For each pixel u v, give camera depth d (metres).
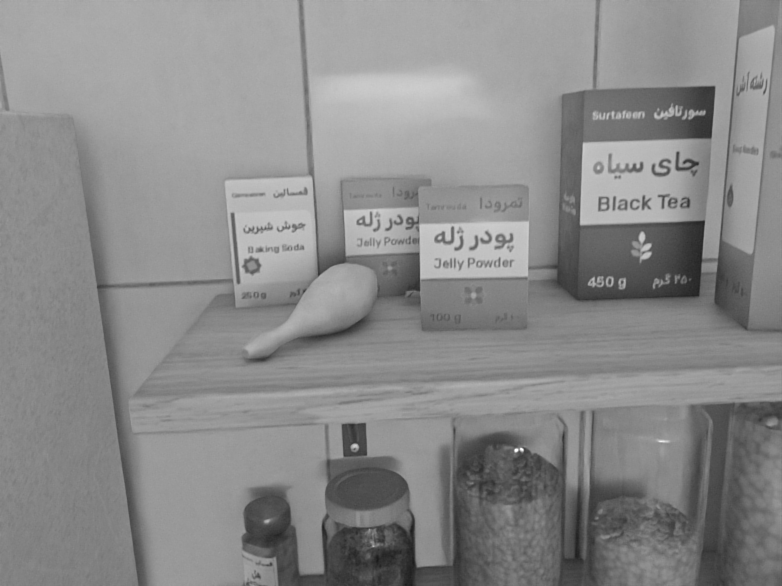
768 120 0.418
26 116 0.442
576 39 0.575
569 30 0.573
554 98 0.585
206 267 0.603
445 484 0.667
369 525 0.560
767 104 0.418
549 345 0.433
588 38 0.575
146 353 0.618
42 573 0.436
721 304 0.503
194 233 0.595
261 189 0.535
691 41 0.580
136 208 0.587
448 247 0.459
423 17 0.563
